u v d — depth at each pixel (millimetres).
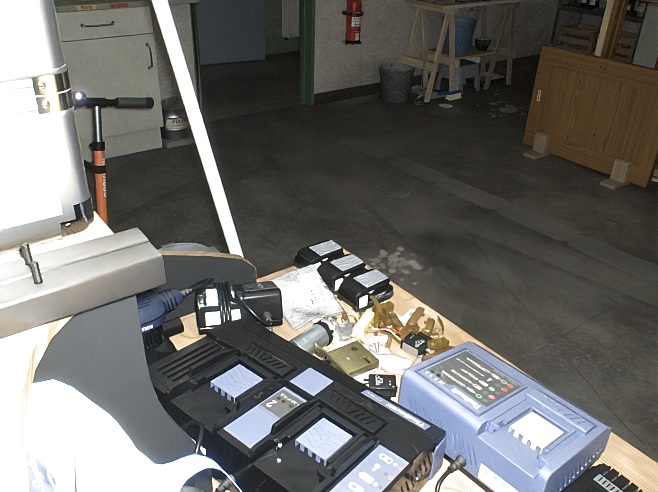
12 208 510
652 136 3262
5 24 451
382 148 3845
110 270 472
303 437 684
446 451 762
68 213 540
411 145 3920
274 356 801
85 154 3494
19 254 544
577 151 3648
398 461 670
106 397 571
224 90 4903
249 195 3191
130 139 3619
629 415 1884
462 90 5005
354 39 4445
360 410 718
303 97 4627
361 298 1034
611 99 3395
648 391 1980
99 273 467
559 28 5948
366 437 687
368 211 3068
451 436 747
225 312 907
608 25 3557
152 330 876
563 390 1972
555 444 695
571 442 702
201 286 939
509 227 2961
